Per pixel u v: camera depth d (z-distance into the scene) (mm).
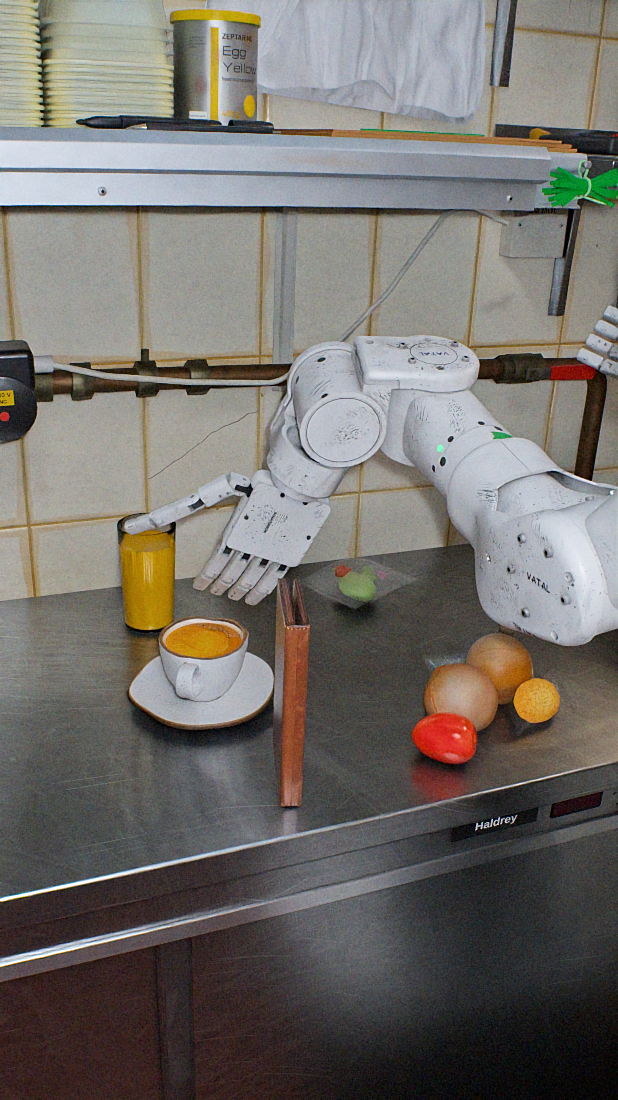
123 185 793
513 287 1306
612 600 583
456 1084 1123
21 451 1158
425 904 966
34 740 937
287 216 1131
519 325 1334
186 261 1135
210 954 886
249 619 1187
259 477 880
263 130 836
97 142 755
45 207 1055
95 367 1148
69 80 838
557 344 1371
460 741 901
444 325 1292
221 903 861
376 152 838
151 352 1165
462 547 1421
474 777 908
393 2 1059
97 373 1061
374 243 1211
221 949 889
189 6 1023
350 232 1193
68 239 1078
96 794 864
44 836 810
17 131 738
